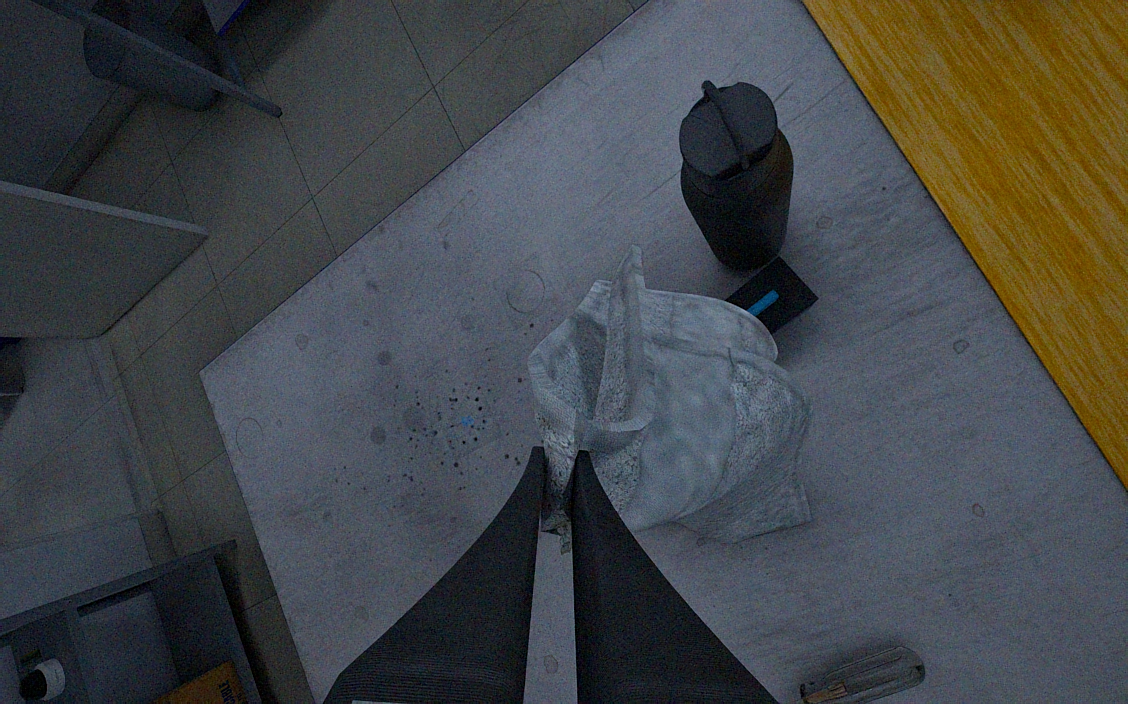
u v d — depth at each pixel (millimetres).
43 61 1857
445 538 642
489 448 613
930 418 437
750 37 487
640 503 155
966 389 426
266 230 1856
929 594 440
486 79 1476
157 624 1954
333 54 1708
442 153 1542
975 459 425
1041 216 402
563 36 1377
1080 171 392
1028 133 404
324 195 1739
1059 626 406
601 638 62
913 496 443
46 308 1970
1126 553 389
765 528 459
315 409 728
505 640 58
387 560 681
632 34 533
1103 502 394
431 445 647
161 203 2102
